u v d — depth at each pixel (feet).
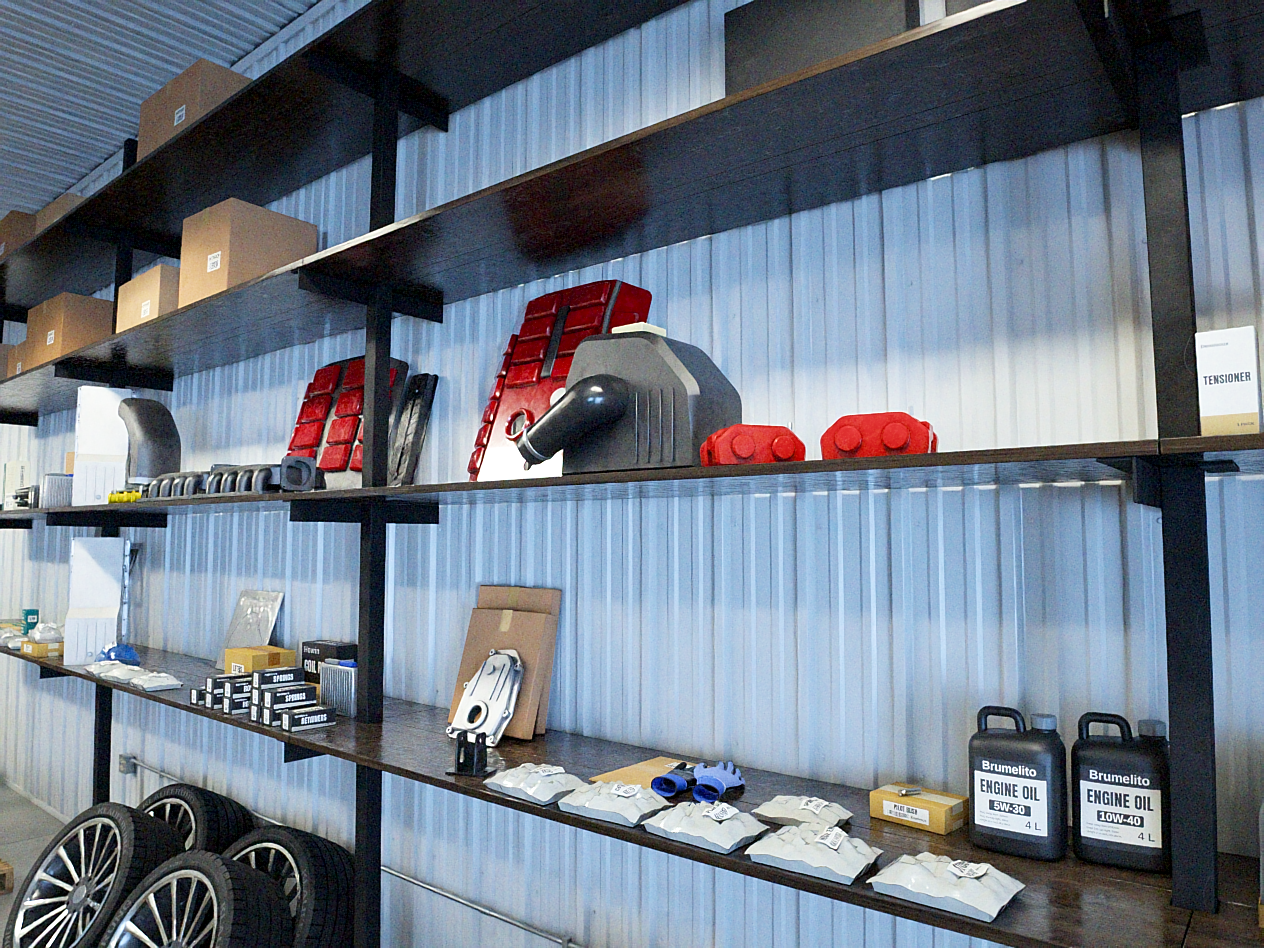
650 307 8.713
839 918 7.072
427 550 10.704
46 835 17.350
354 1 12.779
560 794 6.604
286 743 8.833
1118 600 5.955
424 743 8.472
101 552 13.965
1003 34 4.877
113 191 13.219
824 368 7.509
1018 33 4.863
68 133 17.607
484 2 8.597
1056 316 6.329
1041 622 6.267
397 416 11.375
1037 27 4.799
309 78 10.013
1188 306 4.753
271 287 9.927
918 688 6.812
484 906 9.627
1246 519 5.506
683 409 6.372
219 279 11.139
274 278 9.581
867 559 7.129
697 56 8.584
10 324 22.900
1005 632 6.360
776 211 7.637
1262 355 5.466
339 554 12.007
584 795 6.317
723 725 7.854
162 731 15.282
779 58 7.333
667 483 6.237
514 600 9.427
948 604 6.706
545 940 9.129
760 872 5.266
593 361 6.968
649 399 6.580
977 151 6.398
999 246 6.557
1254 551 5.467
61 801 18.336
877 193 7.290
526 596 9.327
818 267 7.604
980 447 6.626
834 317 7.457
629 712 8.610
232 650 11.152
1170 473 4.763
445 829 10.271
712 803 5.969
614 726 8.740
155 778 15.419
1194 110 5.699
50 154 18.594
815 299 7.587
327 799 11.879
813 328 7.600
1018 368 6.482
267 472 9.671
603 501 8.989
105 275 17.504
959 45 5.000
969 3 6.342
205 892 10.073
